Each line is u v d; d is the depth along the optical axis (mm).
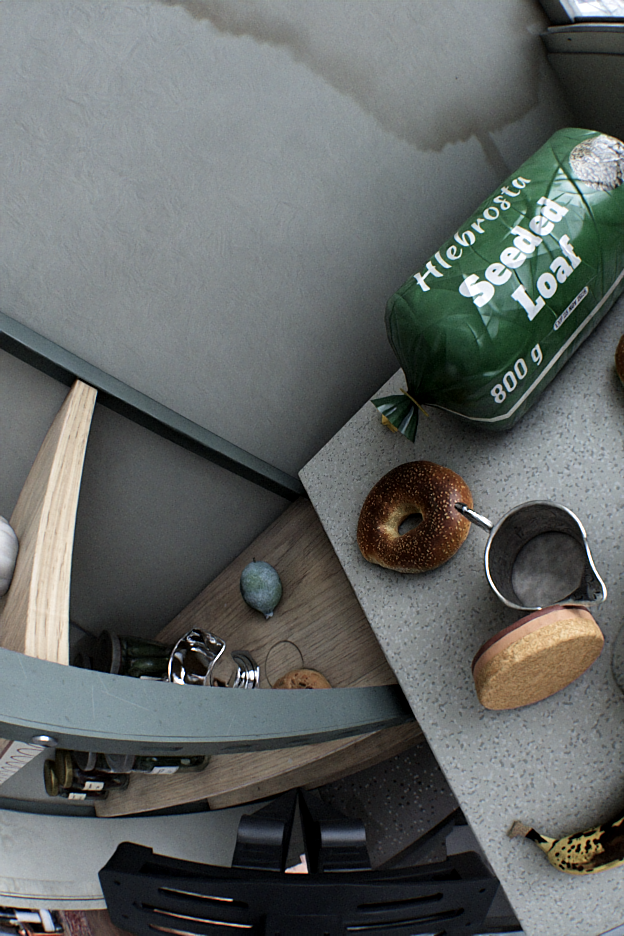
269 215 301
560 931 71
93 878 401
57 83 159
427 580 297
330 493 410
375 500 334
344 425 438
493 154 305
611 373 243
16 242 232
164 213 270
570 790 147
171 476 442
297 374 415
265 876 88
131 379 354
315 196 301
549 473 259
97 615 559
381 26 194
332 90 235
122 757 347
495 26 193
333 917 68
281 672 415
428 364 250
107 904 64
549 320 222
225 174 265
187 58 185
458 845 541
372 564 340
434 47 214
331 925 64
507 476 283
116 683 144
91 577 501
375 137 274
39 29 112
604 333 256
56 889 345
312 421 461
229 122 235
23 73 137
